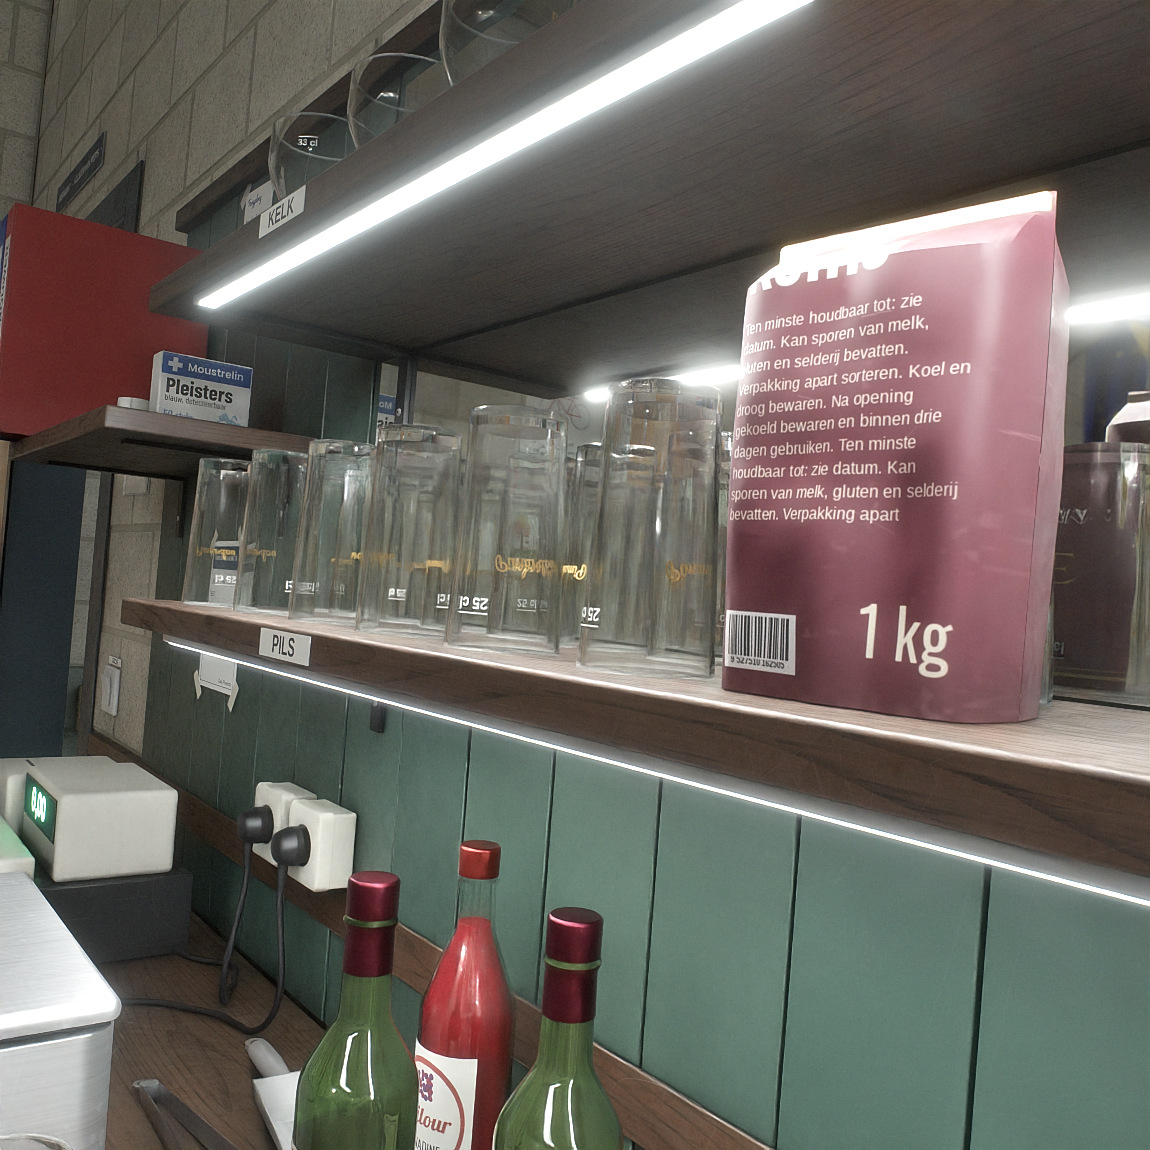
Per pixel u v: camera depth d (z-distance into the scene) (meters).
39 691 3.010
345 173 0.642
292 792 1.159
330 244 0.715
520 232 0.691
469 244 0.723
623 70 0.453
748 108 0.495
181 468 1.471
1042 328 0.360
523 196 0.628
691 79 0.472
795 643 0.382
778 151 0.539
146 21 2.154
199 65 1.818
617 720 0.400
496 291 0.831
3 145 3.043
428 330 0.975
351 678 0.582
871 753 0.308
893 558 0.359
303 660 0.632
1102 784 0.254
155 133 2.016
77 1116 0.625
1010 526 0.352
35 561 2.994
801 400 0.387
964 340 0.346
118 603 1.955
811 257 0.413
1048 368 0.364
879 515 0.363
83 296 1.457
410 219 0.682
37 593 3.000
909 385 0.357
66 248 1.442
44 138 3.029
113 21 2.407
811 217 0.625
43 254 1.424
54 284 1.434
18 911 0.782
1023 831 0.269
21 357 1.411
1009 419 0.349
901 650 0.354
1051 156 0.518
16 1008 0.613
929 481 0.349
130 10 2.279
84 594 3.219
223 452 1.231
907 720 0.341
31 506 2.984
